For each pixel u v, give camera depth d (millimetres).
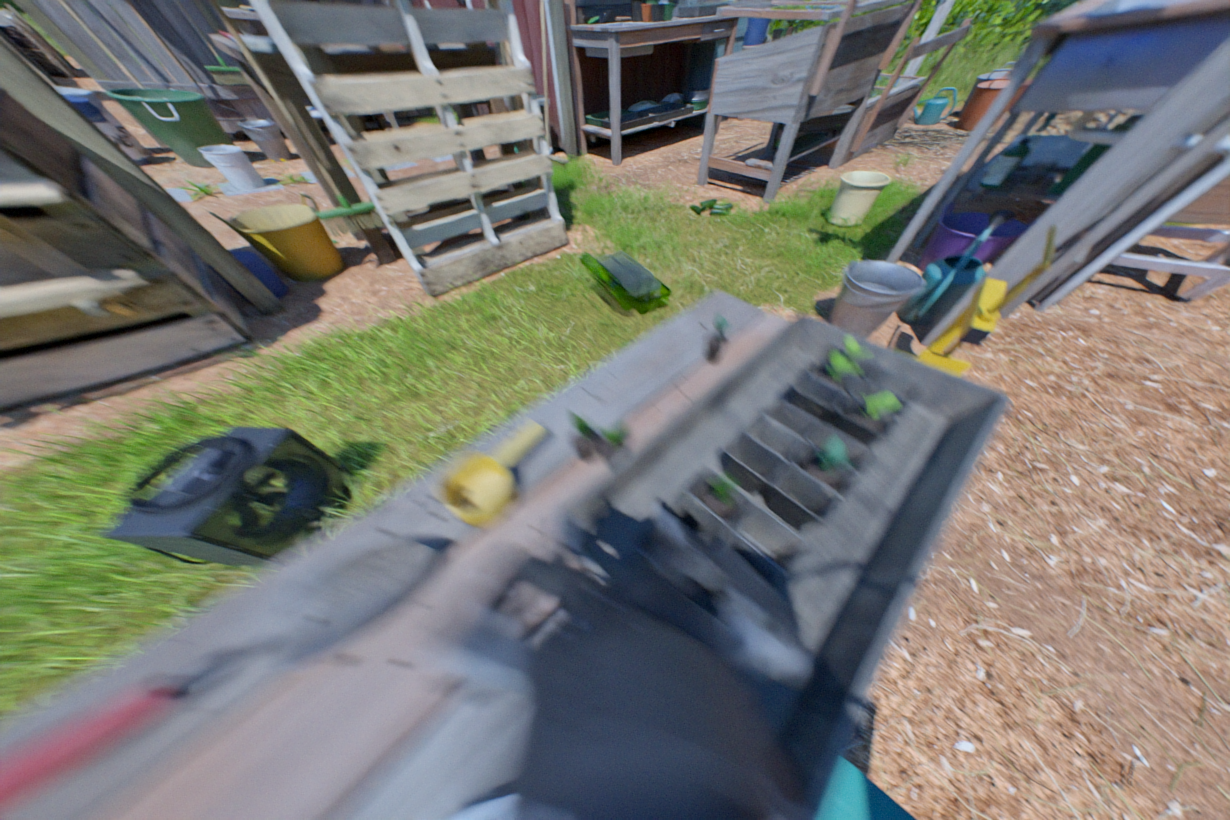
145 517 772
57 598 895
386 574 351
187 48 3567
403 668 320
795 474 385
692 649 88
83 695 325
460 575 370
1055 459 1154
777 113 2379
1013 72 1319
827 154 3249
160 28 3460
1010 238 1693
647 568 368
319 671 322
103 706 319
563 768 61
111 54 3292
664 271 2000
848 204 2268
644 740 64
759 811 61
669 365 586
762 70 2325
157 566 967
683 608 131
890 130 3557
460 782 274
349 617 335
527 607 349
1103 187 1063
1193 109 951
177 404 1401
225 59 3698
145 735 305
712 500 363
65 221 1233
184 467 853
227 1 3494
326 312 1827
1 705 819
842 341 539
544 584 172
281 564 385
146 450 1197
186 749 302
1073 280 1562
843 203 2285
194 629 350
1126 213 1318
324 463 1031
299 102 1630
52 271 1258
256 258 1809
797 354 592
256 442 898
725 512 355
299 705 308
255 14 3331
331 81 1349
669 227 2435
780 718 289
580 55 3326
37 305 1174
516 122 1792
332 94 1363
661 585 135
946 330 1296
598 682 75
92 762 299
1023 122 3482
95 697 323
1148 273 1826
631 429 496
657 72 3973
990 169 1903
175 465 851
